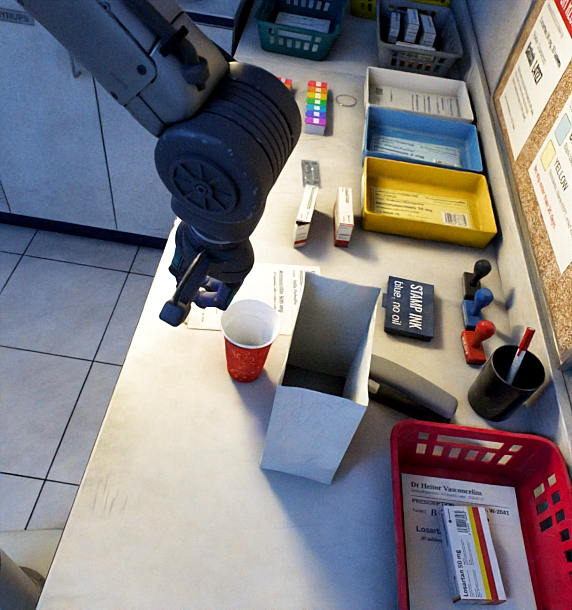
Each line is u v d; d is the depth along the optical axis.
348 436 0.591
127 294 1.999
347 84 1.337
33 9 0.235
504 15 1.214
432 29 1.438
